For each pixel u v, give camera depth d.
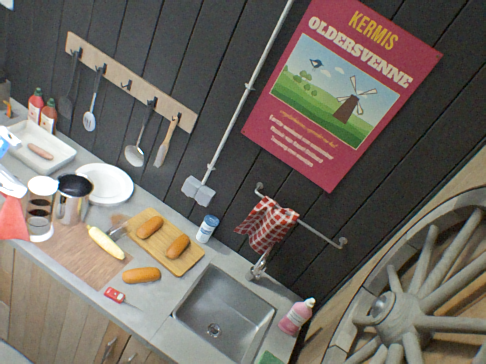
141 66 1.553
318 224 1.558
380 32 1.158
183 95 1.535
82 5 1.533
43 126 1.817
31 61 1.780
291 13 1.237
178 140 1.647
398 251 1.123
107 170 1.806
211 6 1.329
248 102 1.437
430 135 1.237
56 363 1.764
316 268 1.665
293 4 1.244
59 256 1.424
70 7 1.560
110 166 1.828
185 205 1.806
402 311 0.811
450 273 0.908
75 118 1.834
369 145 1.329
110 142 1.813
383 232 1.459
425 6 1.084
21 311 1.660
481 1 1.030
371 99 1.254
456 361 0.695
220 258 1.741
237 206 1.684
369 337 1.098
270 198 1.594
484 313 0.707
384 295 0.870
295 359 1.624
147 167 1.791
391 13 1.126
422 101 1.200
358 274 1.557
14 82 1.891
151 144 1.719
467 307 0.770
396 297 0.837
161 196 1.841
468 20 1.059
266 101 1.402
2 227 1.339
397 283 1.018
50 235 1.459
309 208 1.589
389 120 1.263
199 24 1.375
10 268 1.519
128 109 1.680
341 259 1.591
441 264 0.847
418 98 1.201
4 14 1.718
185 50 1.447
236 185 1.634
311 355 1.466
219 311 1.726
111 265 1.486
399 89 1.208
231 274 1.700
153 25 1.450
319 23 1.213
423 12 1.092
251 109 1.445
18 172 1.625
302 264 1.685
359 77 1.239
